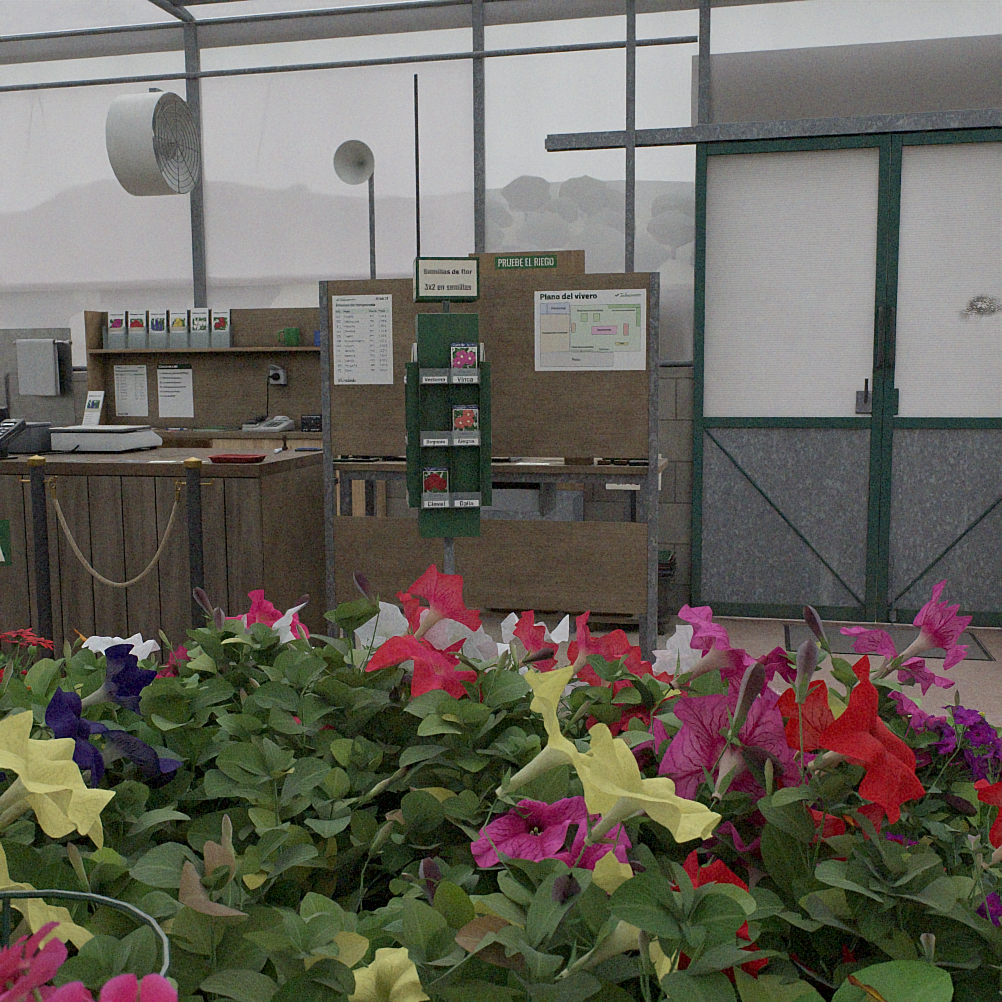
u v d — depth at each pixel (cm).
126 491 376.8
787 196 518.6
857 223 513.1
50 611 371.0
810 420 525.7
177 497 355.2
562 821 98.3
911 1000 72.3
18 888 69.1
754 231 523.6
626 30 517.7
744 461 536.3
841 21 518.0
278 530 380.8
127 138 533.2
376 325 381.2
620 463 375.9
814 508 531.5
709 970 63.7
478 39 553.6
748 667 88.2
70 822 83.6
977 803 112.9
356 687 128.7
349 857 98.9
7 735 78.1
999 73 505.8
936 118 497.7
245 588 371.0
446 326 329.6
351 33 570.0
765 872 88.7
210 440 567.7
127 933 78.4
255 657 142.6
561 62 548.6
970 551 518.0
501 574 381.3
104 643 148.9
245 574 370.4
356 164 548.9
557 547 375.9
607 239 552.8
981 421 509.0
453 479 334.9
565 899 65.4
